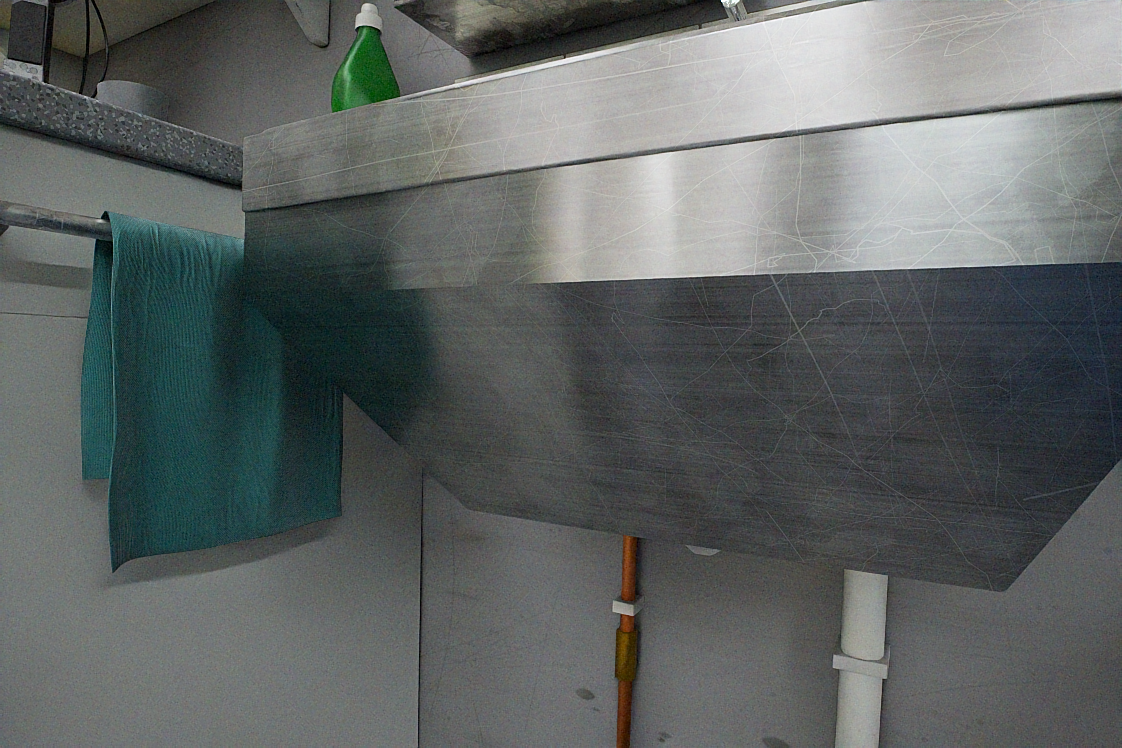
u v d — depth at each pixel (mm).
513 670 755
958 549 336
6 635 437
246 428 513
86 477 440
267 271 385
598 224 281
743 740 628
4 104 414
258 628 615
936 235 220
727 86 252
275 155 379
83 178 471
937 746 548
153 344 450
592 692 707
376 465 746
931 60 219
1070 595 504
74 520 474
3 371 432
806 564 601
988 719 530
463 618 789
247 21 984
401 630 790
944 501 311
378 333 374
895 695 564
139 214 508
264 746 623
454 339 352
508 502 486
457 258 318
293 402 543
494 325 331
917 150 223
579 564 714
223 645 583
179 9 1044
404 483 788
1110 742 490
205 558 566
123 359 429
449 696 801
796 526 373
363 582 733
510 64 754
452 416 417
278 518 531
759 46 246
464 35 723
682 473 373
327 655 690
